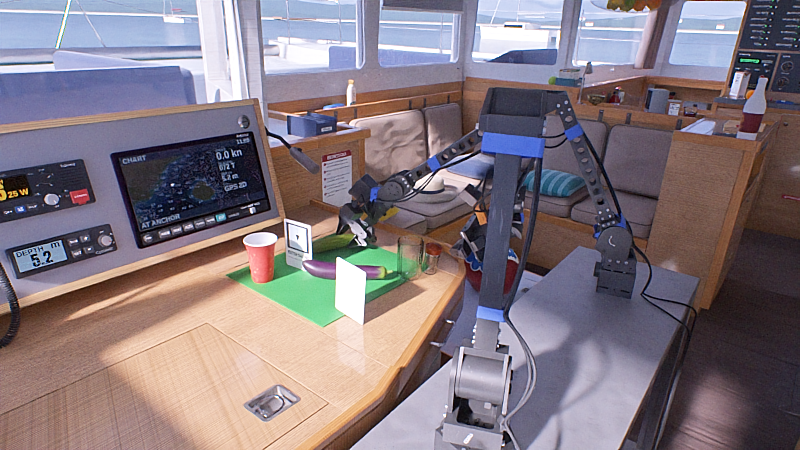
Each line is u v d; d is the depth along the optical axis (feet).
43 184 3.472
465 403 2.592
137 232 3.959
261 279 4.118
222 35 7.796
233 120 4.607
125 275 4.229
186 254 4.625
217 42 7.574
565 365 3.390
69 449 2.532
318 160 5.902
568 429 2.852
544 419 2.920
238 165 4.602
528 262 10.682
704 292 8.520
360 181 4.592
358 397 2.939
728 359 7.718
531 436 2.796
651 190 9.953
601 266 4.307
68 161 3.583
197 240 4.365
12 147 3.395
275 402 2.949
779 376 7.371
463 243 3.920
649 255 8.936
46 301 3.816
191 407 2.827
